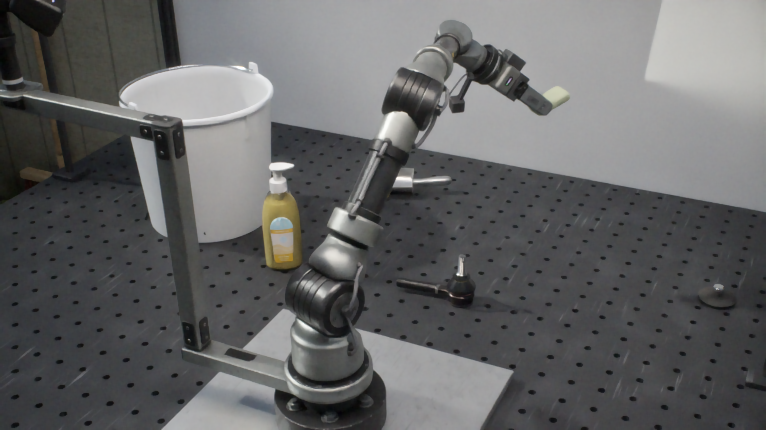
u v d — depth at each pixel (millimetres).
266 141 1935
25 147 3638
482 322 1686
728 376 1544
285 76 2418
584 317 1696
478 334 1654
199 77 2053
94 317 1714
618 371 1559
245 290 1787
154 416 1474
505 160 2252
